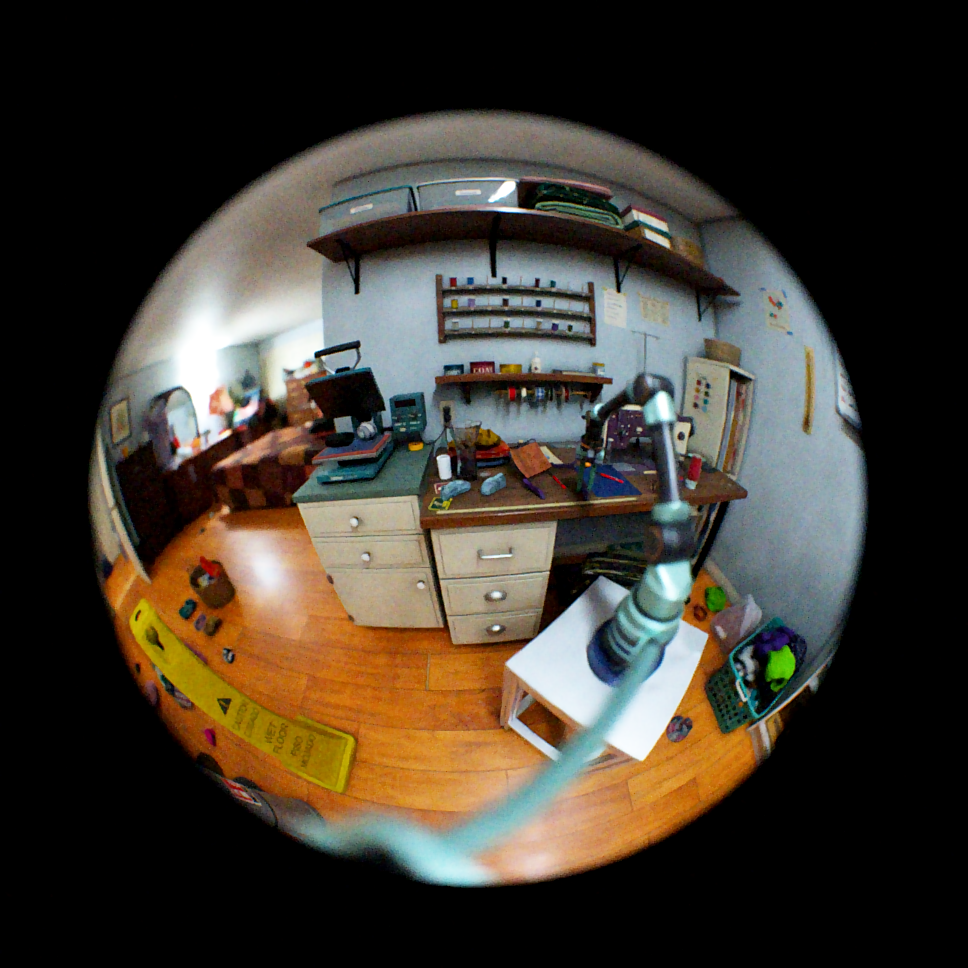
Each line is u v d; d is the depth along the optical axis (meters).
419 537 0.923
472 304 0.943
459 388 1.173
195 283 0.573
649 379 0.357
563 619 0.594
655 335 1.038
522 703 0.772
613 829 0.237
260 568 1.570
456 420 1.245
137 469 1.085
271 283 1.494
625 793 0.397
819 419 0.369
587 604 0.625
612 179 0.484
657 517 0.364
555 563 1.631
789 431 0.618
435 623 1.159
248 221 0.383
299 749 0.424
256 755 0.421
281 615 1.228
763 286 0.385
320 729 0.650
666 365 1.117
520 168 0.542
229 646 0.924
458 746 0.715
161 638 0.170
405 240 0.753
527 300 0.982
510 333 1.059
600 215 0.538
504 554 0.839
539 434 1.298
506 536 0.805
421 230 0.681
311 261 1.428
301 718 0.684
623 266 0.857
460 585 0.896
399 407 1.000
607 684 0.421
